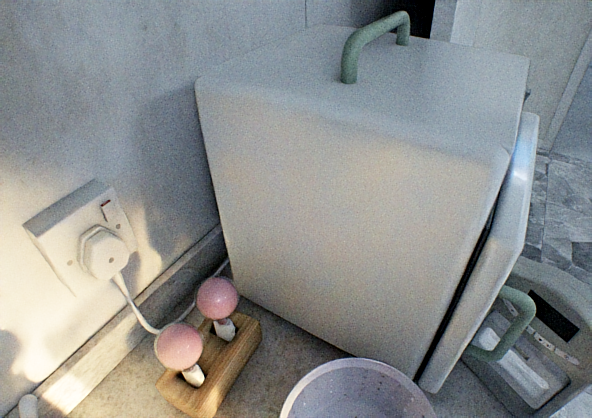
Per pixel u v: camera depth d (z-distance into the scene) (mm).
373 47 368
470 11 870
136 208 414
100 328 420
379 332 371
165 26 361
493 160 206
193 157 470
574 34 2028
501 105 251
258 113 291
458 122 230
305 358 448
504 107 248
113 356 430
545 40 2134
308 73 306
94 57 308
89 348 397
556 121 2353
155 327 487
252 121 300
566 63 2137
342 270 346
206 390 373
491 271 249
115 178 375
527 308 277
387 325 356
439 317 311
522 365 420
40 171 300
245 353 428
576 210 1968
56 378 367
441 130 223
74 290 331
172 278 486
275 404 403
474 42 2392
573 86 2175
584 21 1966
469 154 213
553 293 285
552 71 2209
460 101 256
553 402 318
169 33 369
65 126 307
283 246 378
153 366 441
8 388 333
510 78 297
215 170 369
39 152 294
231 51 460
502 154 205
